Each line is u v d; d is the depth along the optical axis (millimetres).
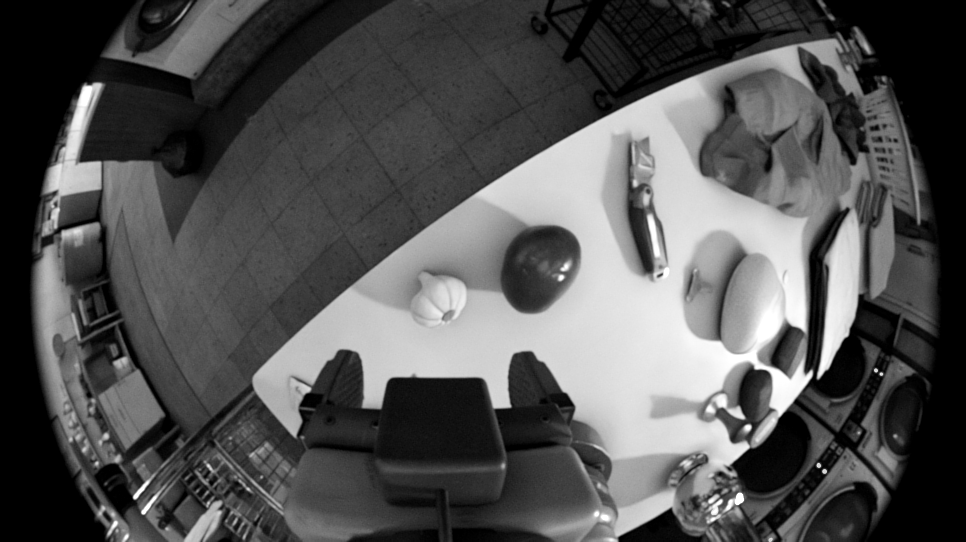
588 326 316
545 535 58
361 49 914
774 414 339
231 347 1265
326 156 1041
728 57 817
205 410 1415
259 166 1031
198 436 389
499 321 313
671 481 384
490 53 943
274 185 1060
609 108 946
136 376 1201
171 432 1365
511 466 77
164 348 1292
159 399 1435
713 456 392
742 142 232
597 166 273
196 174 1005
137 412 1030
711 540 225
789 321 323
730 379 344
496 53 943
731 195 276
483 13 882
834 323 282
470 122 1025
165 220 1053
